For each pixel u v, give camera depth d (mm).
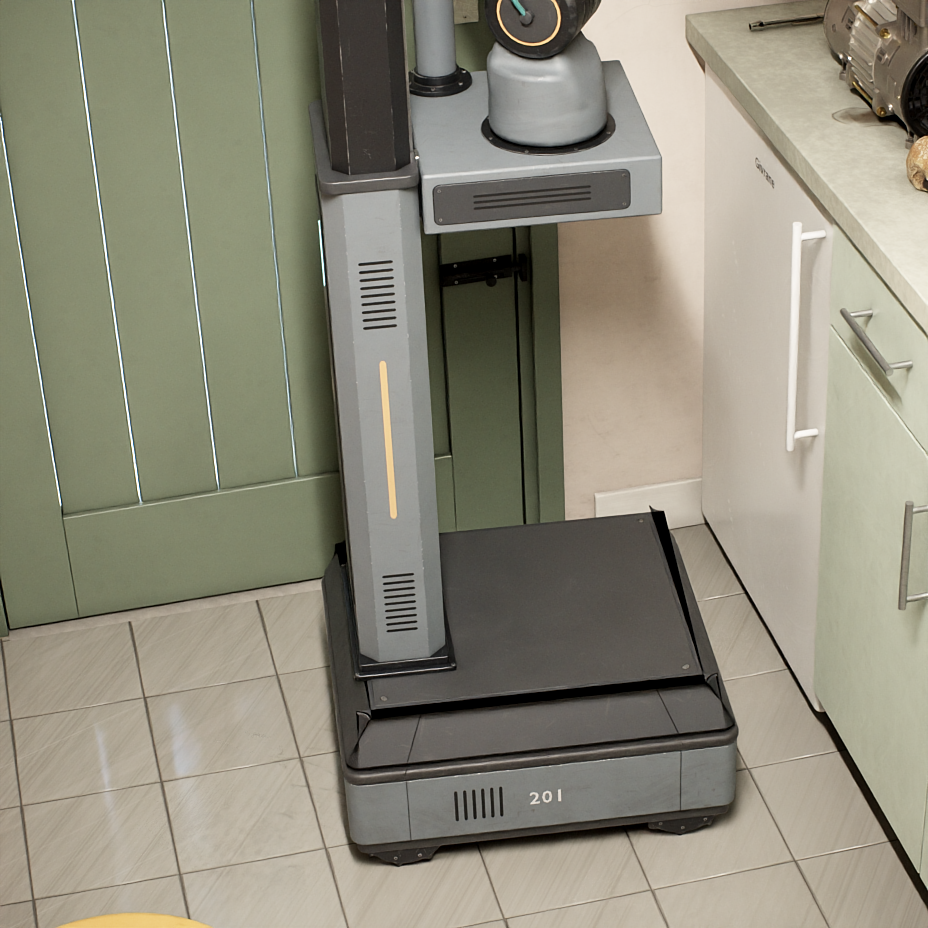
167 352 3535
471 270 3568
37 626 3730
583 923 3134
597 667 3178
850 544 3099
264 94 3352
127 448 3605
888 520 2939
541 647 3220
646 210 2873
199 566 3737
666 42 3439
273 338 3564
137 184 3380
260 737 3488
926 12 2884
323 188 2796
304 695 3567
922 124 2967
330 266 2871
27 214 3364
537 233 3544
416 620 3146
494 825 3201
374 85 2744
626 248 3607
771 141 3115
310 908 3178
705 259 3593
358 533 3076
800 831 3267
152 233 3426
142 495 3656
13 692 3599
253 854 3273
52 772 3436
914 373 2768
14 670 3645
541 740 3142
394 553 3084
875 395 2913
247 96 3348
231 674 3617
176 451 3628
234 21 3283
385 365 2931
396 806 3162
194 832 3316
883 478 2933
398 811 3167
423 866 3240
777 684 3543
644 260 3626
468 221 2851
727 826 3283
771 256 3273
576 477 3809
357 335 2904
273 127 3383
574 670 3175
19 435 3538
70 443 3577
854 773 3364
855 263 2906
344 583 3351
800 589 3390
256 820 3333
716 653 3613
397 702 3133
